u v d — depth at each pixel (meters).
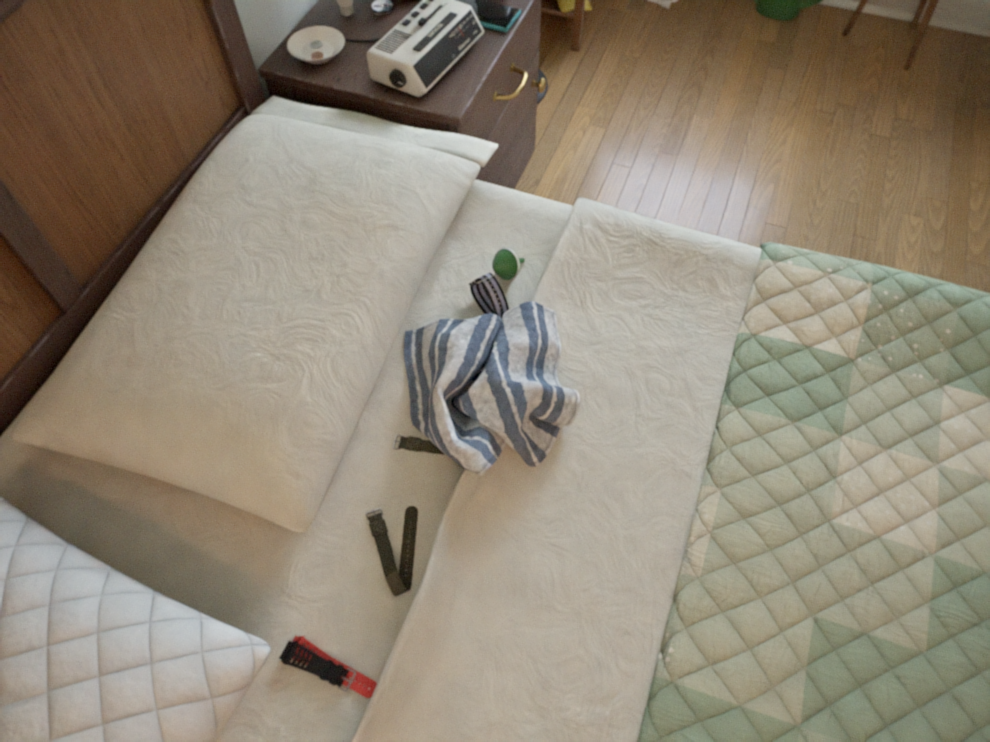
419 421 1.056
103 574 0.862
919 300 1.122
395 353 1.130
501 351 1.035
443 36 1.385
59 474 1.027
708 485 0.995
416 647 0.860
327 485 0.958
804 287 1.144
